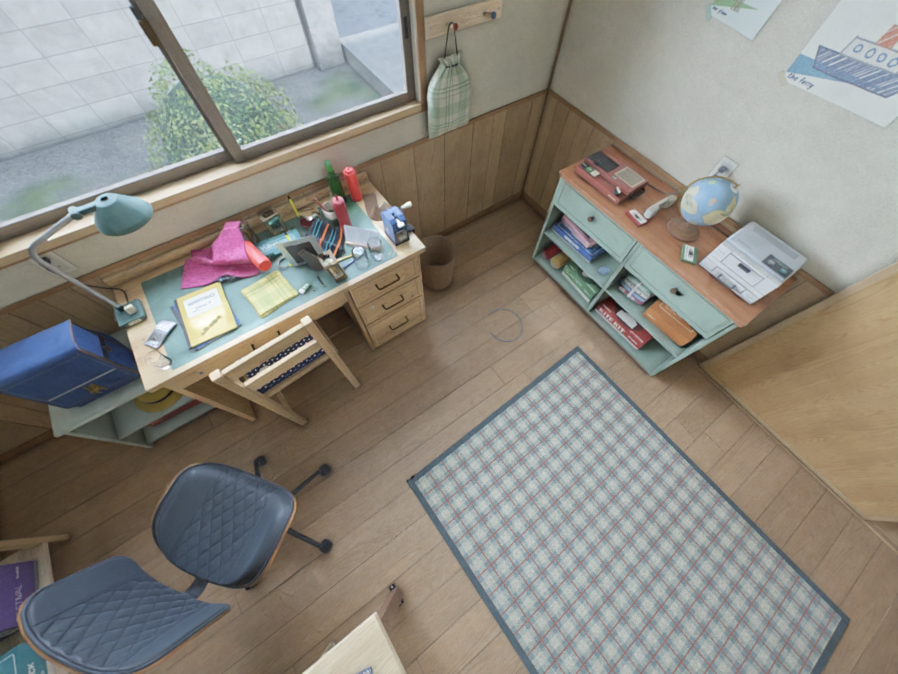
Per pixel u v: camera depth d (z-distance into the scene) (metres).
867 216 1.246
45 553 1.508
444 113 1.657
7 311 1.276
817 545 1.742
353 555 1.649
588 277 2.235
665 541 1.720
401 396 2.016
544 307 2.337
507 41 1.671
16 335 1.358
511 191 2.679
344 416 1.950
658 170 1.778
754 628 1.574
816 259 1.433
